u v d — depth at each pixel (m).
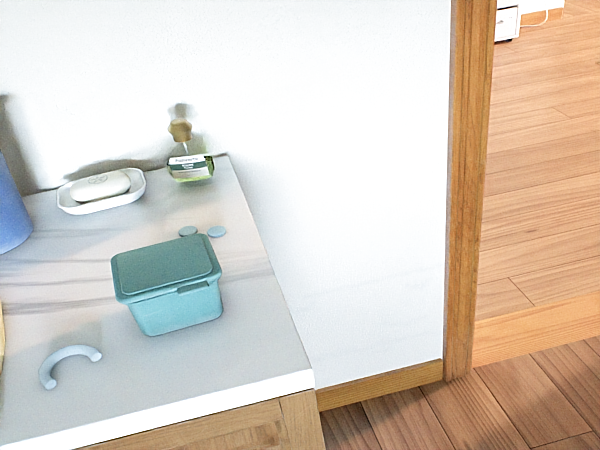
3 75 0.839
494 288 1.735
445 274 1.273
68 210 0.849
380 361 1.402
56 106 0.881
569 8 3.853
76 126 0.906
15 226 0.801
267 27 0.885
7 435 0.548
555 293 1.691
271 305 0.658
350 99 0.986
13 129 0.886
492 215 2.039
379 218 1.148
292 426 0.620
